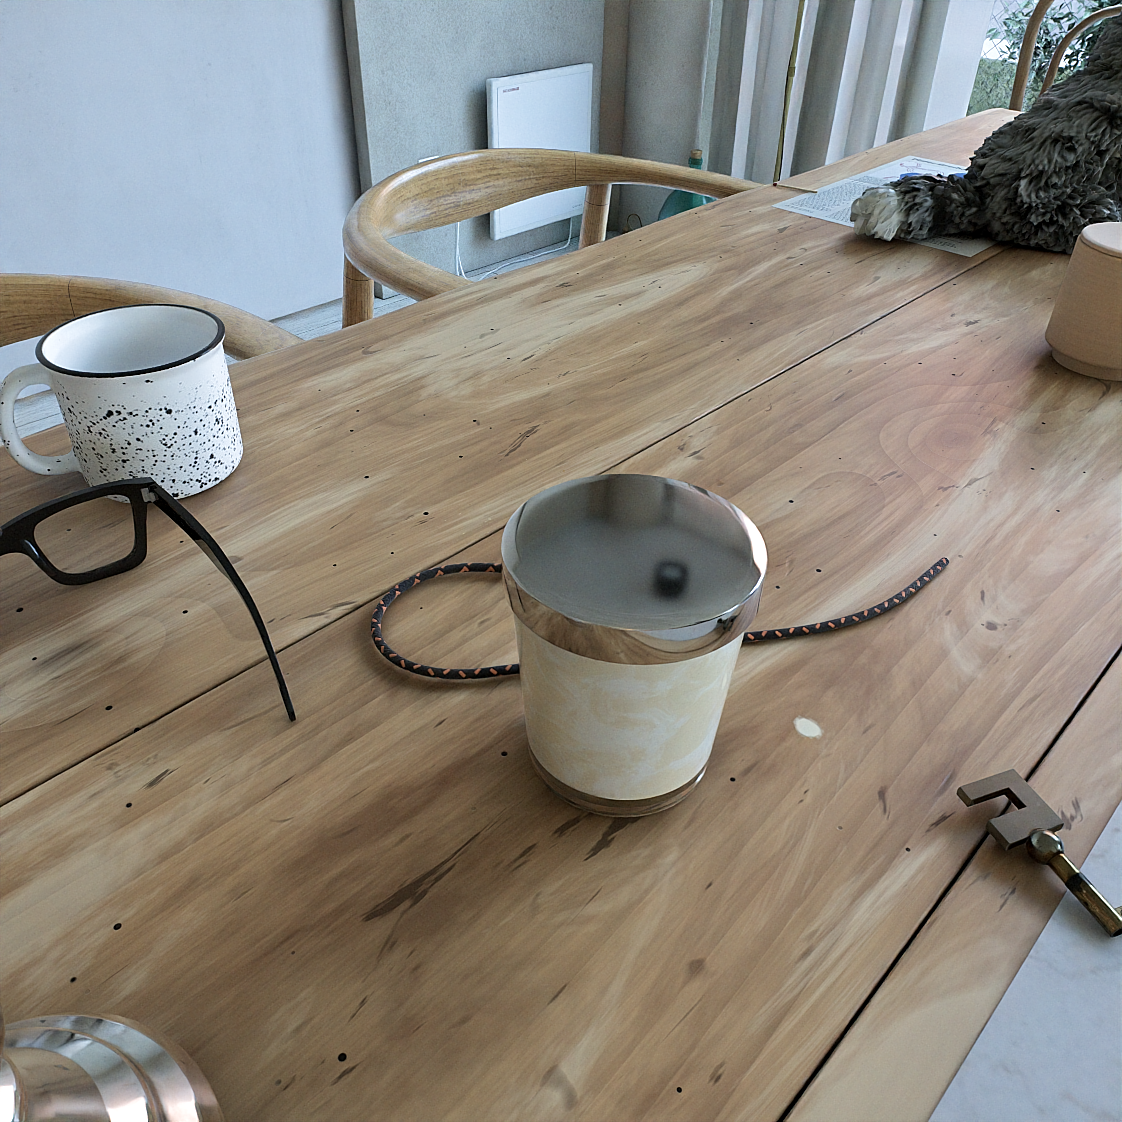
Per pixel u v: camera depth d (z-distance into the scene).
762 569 0.303
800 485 0.533
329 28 2.375
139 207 2.224
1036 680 0.408
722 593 0.292
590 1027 0.284
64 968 0.297
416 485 0.526
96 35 2.010
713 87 3.210
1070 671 0.413
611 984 0.295
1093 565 0.476
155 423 0.477
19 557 0.467
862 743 0.377
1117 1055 0.279
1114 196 0.847
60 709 0.385
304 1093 0.268
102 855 0.330
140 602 0.440
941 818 0.348
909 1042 0.282
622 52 2.976
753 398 0.618
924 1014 0.289
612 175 1.323
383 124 2.522
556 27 2.806
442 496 0.517
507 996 0.292
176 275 2.358
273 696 0.393
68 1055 0.239
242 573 0.459
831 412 0.604
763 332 0.703
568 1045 0.280
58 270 2.153
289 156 2.442
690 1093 0.269
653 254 0.837
